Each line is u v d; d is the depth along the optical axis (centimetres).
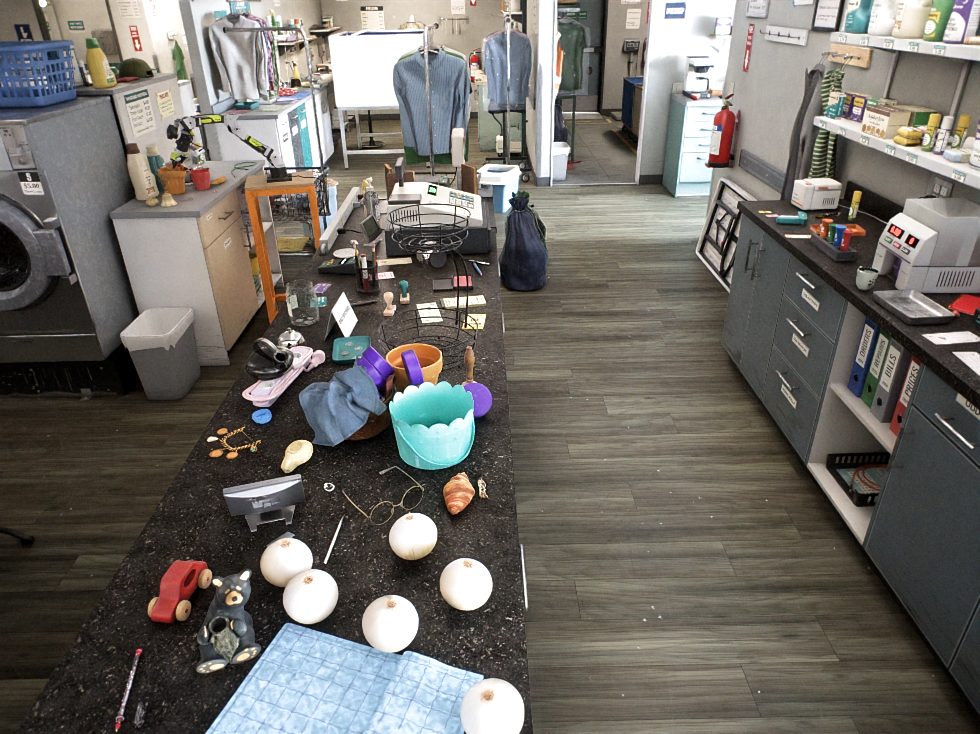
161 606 115.3
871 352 245.7
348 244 291.5
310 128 760.2
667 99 699.1
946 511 197.6
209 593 121.9
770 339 317.0
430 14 1078.3
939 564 201.2
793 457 306.0
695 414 338.5
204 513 140.9
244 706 101.9
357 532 135.0
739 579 243.7
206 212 361.5
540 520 273.0
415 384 160.2
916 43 247.5
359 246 288.9
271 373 179.3
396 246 274.3
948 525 196.9
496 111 754.7
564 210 657.7
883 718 196.5
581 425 332.0
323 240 281.4
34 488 297.5
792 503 278.9
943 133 243.6
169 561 129.1
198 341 386.3
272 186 388.4
